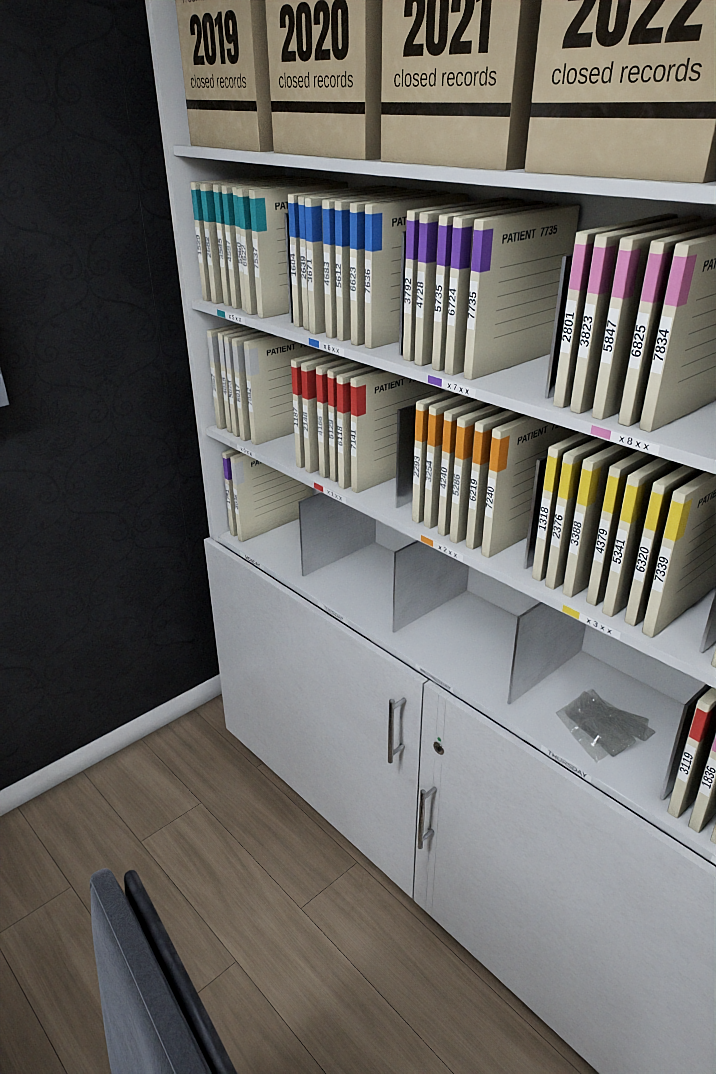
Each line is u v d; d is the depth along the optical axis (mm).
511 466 1265
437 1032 1653
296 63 1254
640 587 1121
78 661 2141
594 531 1187
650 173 906
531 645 1416
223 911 1894
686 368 1027
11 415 1768
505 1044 1634
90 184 1704
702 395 1092
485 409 1292
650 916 1264
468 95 1044
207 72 1423
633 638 1134
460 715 1452
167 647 2344
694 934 1207
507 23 971
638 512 1097
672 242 942
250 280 1553
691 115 855
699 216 1108
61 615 2050
